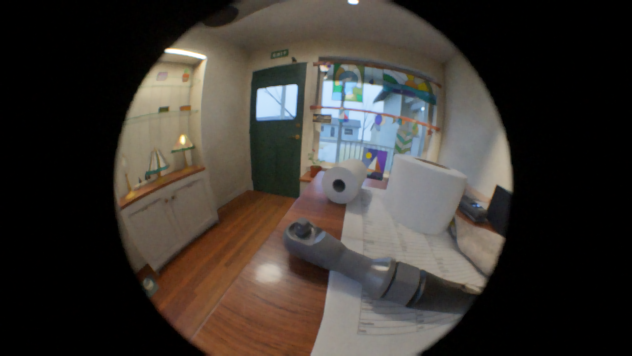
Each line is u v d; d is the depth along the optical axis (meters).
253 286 0.100
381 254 0.144
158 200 0.655
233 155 1.877
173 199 0.803
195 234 1.050
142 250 0.430
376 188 0.344
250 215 1.661
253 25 0.788
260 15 0.633
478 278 0.063
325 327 0.070
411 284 0.070
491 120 0.392
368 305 0.087
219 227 1.355
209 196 1.234
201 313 0.469
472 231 0.131
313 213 0.225
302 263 0.133
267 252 0.142
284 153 1.950
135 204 0.427
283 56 1.401
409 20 0.429
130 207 0.377
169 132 0.813
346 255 0.108
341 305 0.089
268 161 2.063
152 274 0.491
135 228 0.406
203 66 0.741
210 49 0.825
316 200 0.267
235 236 1.277
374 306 0.085
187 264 0.793
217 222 1.408
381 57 1.123
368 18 0.639
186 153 1.080
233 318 0.066
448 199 0.142
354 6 0.499
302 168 1.945
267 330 0.064
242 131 1.953
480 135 0.591
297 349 0.052
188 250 0.935
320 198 0.276
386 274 0.082
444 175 0.137
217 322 0.057
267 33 1.010
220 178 1.694
